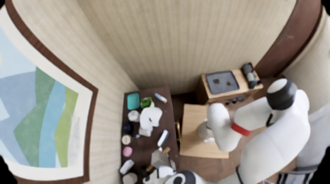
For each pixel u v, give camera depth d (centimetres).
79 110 36.9
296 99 14.9
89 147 35.8
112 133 58.4
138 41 67.5
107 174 42.1
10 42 9.5
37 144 15.5
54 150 20.6
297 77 106.6
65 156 23.8
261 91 139.8
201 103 126.7
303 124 9.9
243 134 33.8
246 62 99.0
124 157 59.3
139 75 103.2
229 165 99.9
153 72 101.1
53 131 22.8
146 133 60.3
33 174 8.8
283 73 136.0
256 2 43.1
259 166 12.9
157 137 64.0
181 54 82.7
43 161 14.9
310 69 75.1
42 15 20.5
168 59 86.6
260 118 28.6
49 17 23.9
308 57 76.1
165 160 37.4
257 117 29.5
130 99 80.9
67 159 24.1
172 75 109.1
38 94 20.3
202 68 102.7
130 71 95.9
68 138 28.0
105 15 48.4
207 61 93.3
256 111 30.3
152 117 69.2
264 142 15.1
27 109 15.5
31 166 9.8
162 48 75.3
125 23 54.9
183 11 52.0
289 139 11.0
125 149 58.6
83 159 30.7
